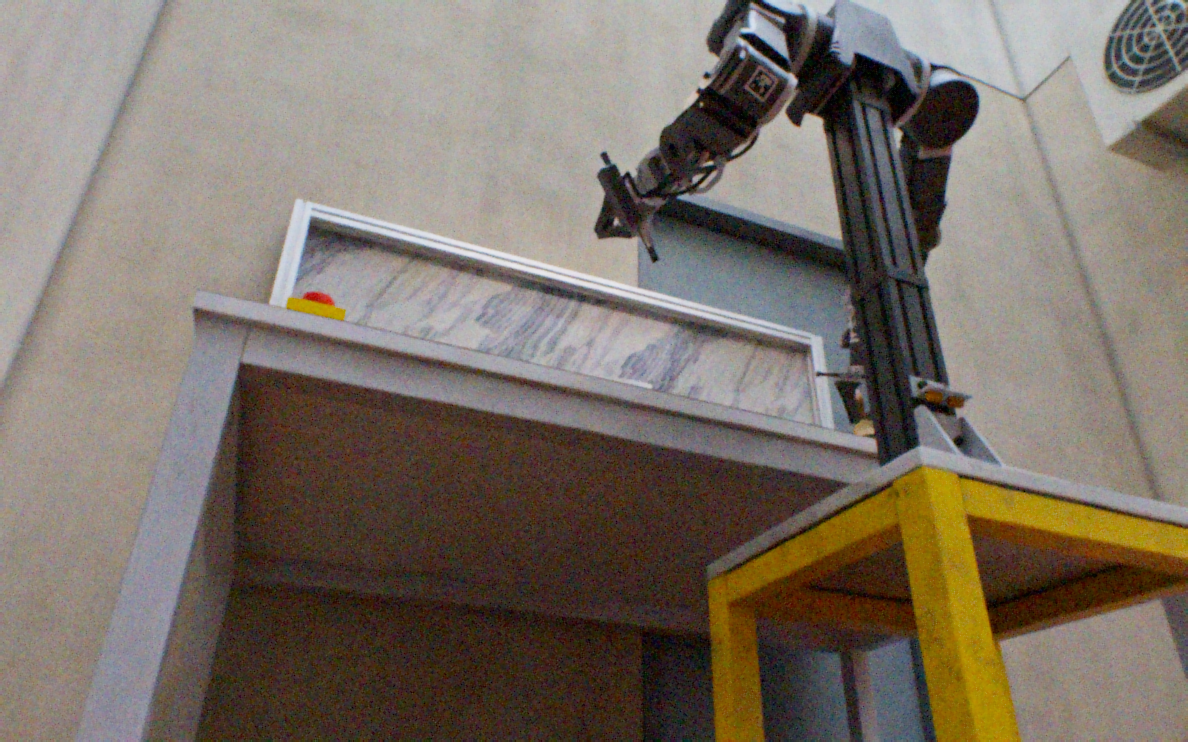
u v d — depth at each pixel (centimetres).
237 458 108.5
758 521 137.2
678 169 104.5
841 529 67.5
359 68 236.3
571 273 220.1
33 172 155.3
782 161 293.6
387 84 237.7
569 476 122.4
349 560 159.4
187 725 140.1
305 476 124.2
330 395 92.1
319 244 199.4
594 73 275.5
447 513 136.5
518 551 152.8
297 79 225.8
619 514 135.5
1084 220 341.7
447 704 167.9
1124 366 311.7
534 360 207.8
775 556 75.5
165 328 180.5
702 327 234.6
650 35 297.1
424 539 148.0
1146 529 67.4
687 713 195.4
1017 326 303.5
